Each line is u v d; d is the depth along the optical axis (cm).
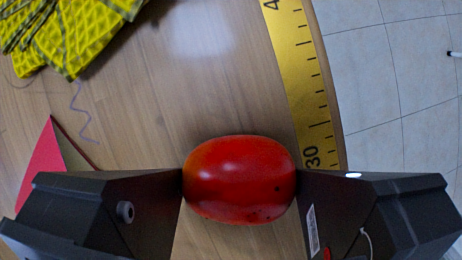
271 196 11.6
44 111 16.0
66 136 16.3
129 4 11.5
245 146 12.5
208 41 14.6
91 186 5.2
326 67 14.8
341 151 16.0
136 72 15.1
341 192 7.3
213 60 14.9
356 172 8.7
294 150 16.1
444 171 114.5
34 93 15.6
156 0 14.0
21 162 17.3
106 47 14.8
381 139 110.8
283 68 14.8
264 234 17.8
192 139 16.1
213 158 12.2
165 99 15.5
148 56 14.9
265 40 14.5
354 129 110.0
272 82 15.1
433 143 110.5
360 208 5.9
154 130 16.0
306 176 11.6
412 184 5.2
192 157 12.9
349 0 95.7
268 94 15.3
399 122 108.4
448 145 110.5
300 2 13.8
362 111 107.9
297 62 14.7
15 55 13.2
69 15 12.6
